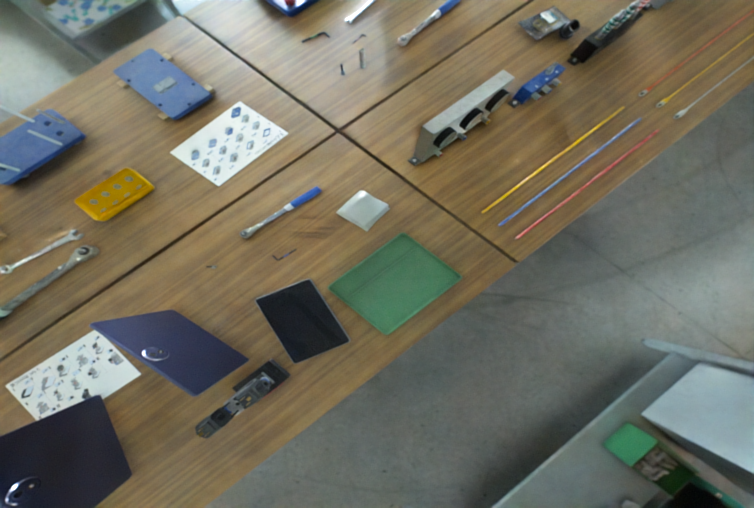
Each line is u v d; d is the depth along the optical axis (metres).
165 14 1.759
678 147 1.638
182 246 0.696
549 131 0.739
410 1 0.794
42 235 0.700
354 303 0.673
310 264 0.690
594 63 0.767
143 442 0.633
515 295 1.518
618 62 0.768
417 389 1.451
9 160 0.685
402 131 0.739
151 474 0.624
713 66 0.766
